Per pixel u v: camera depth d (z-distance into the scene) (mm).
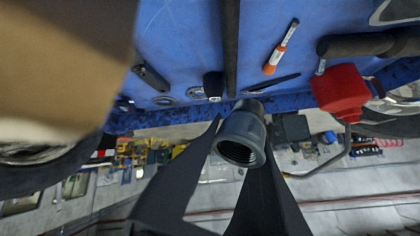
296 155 12399
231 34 148
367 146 11451
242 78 285
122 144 5792
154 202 53
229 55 181
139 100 333
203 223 11250
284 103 373
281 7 152
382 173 11393
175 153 7922
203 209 11593
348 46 183
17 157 911
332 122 6182
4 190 728
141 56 199
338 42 181
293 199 84
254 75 279
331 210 10559
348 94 248
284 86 342
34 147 1033
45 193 5097
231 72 220
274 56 212
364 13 169
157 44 182
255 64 245
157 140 5942
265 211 85
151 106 375
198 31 169
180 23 157
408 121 1138
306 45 212
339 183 11407
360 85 248
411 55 197
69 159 1045
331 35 189
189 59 215
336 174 11650
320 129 8343
